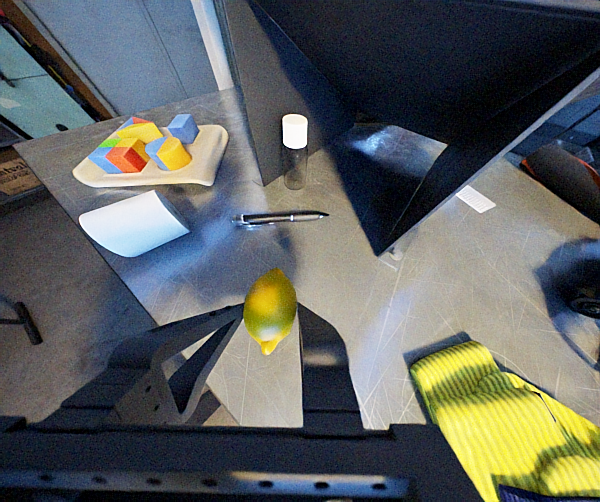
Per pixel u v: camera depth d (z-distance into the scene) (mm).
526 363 146
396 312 161
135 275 162
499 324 162
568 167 268
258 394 123
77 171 208
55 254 1176
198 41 1903
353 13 90
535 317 168
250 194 234
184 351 133
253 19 119
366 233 211
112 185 217
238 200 226
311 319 91
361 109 299
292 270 177
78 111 1250
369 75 154
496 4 59
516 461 96
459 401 113
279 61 152
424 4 69
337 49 133
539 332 161
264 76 149
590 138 2046
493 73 90
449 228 226
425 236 215
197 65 2011
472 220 237
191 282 163
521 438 101
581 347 156
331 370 59
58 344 910
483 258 203
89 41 1400
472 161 103
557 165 277
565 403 133
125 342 64
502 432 102
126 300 1051
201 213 209
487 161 82
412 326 155
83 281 1093
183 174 219
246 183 245
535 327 163
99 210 136
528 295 181
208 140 263
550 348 154
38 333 926
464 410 110
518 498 88
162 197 165
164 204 153
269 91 161
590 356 153
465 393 124
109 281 1105
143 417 57
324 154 302
